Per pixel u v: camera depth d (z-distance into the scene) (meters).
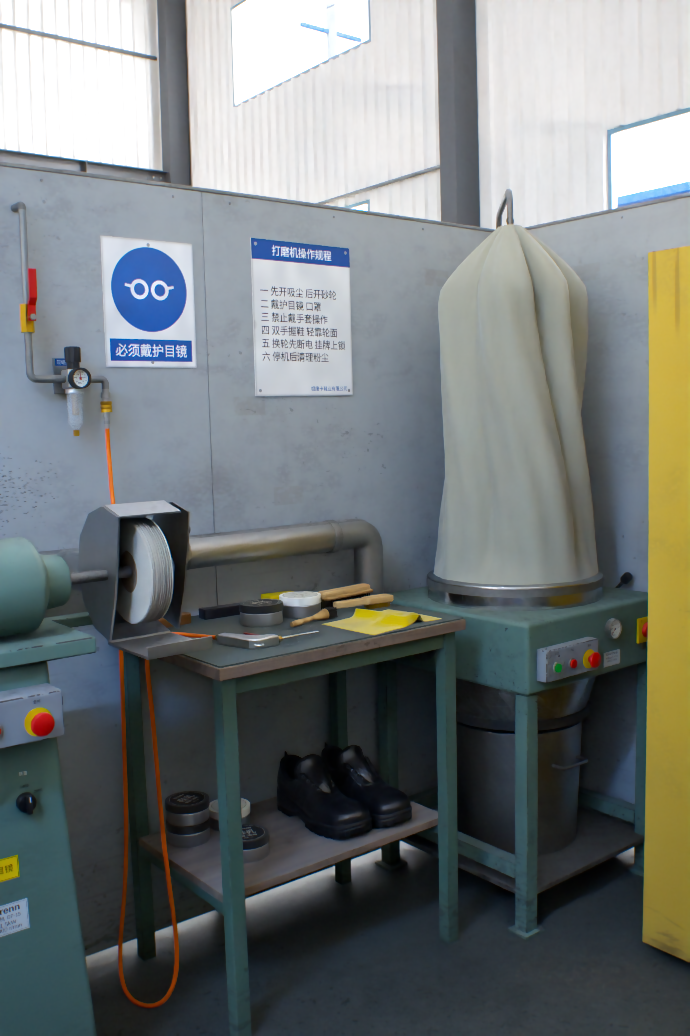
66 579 1.730
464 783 2.707
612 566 2.871
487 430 2.559
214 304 2.444
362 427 2.763
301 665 2.081
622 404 2.796
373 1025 2.088
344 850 2.240
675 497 2.161
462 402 2.602
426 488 2.930
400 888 2.718
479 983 2.237
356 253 2.710
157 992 2.232
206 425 2.453
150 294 2.331
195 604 2.466
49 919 1.710
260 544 2.421
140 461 2.347
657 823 2.266
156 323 2.346
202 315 2.425
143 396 2.341
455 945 2.407
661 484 2.186
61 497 2.230
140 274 2.311
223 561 2.371
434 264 2.893
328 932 2.489
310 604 2.385
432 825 2.400
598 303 2.829
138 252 2.304
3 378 2.130
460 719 2.657
